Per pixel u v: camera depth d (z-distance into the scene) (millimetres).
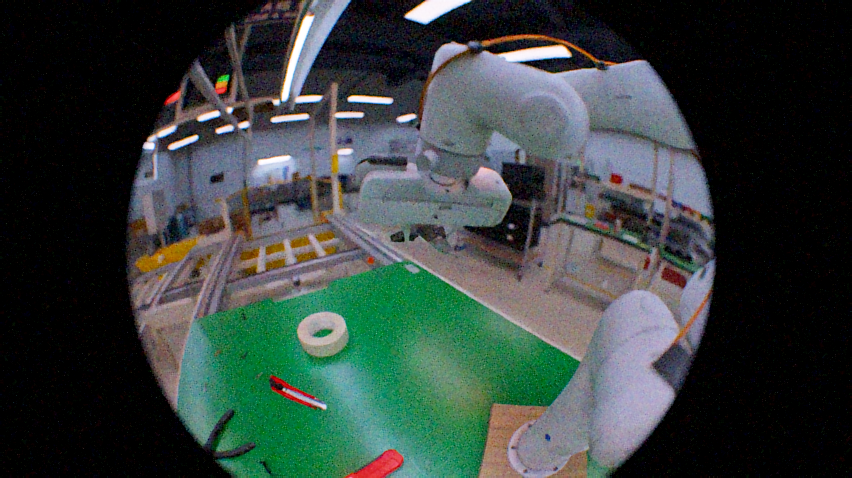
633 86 91
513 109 133
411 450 268
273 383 352
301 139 6892
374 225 4250
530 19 2620
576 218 1844
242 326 505
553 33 2483
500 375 421
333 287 755
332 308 644
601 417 77
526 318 1750
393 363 464
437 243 314
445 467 235
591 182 1646
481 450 260
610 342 123
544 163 4000
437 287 772
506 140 7758
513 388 383
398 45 2894
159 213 1105
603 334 142
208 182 5040
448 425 317
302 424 286
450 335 553
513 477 187
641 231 4043
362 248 1215
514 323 583
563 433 150
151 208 946
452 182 257
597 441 66
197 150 4361
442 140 192
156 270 777
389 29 2284
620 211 2279
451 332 563
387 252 1138
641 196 1230
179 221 3366
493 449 247
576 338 1432
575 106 104
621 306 139
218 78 1182
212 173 5046
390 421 325
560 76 158
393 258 1086
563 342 1421
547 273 2486
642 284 2020
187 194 4606
